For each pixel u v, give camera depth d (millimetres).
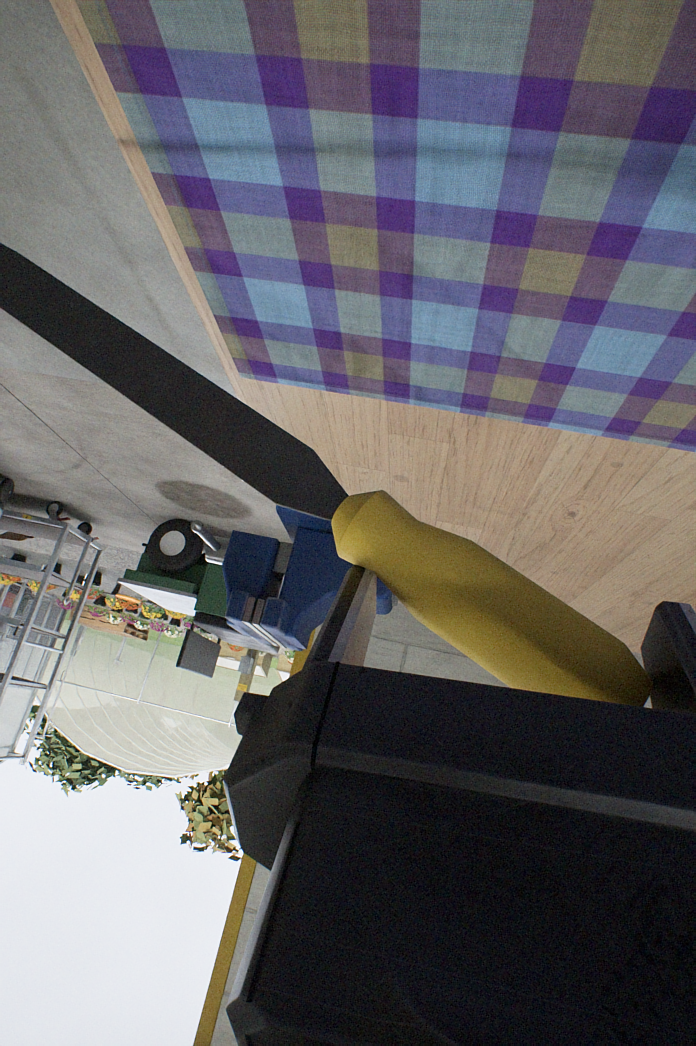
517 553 556
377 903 85
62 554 6527
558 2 151
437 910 84
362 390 349
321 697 115
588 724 109
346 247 247
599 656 157
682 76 160
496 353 289
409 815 97
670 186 190
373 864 90
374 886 87
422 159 201
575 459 369
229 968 1533
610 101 170
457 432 372
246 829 123
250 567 577
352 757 104
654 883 87
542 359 285
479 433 367
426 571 167
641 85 164
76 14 183
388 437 399
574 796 97
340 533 178
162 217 256
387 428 388
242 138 209
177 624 9633
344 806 98
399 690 116
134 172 236
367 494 180
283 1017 74
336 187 220
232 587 572
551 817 96
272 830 121
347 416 385
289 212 236
